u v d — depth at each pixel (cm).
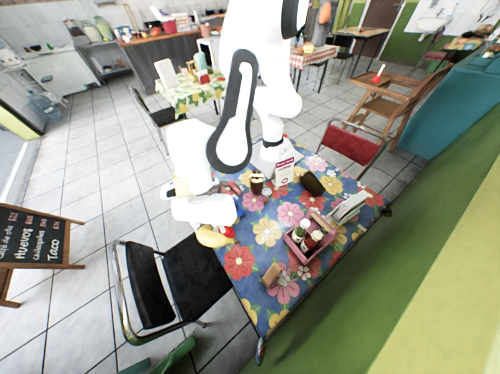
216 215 40.7
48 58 342.8
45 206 177.5
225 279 83.3
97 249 142.6
